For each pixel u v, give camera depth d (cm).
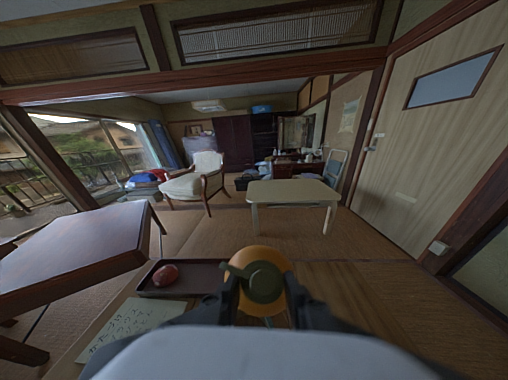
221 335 5.1
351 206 165.1
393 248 109.1
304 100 298.4
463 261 77.4
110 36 114.5
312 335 5.2
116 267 62.9
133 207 107.5
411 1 89.3
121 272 64.8
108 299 86.4
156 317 29.0
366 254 105.5
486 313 68.6
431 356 56.8
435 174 83.7
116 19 107.5
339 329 6.6
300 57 110.0
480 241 71.0
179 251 120.7
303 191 125.1
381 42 105.3
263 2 98.9
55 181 183.9
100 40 116.3
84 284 58.9
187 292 31.4
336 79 176.0
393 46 100.4
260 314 12.9
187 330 5.4
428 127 85.5
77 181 193.3
